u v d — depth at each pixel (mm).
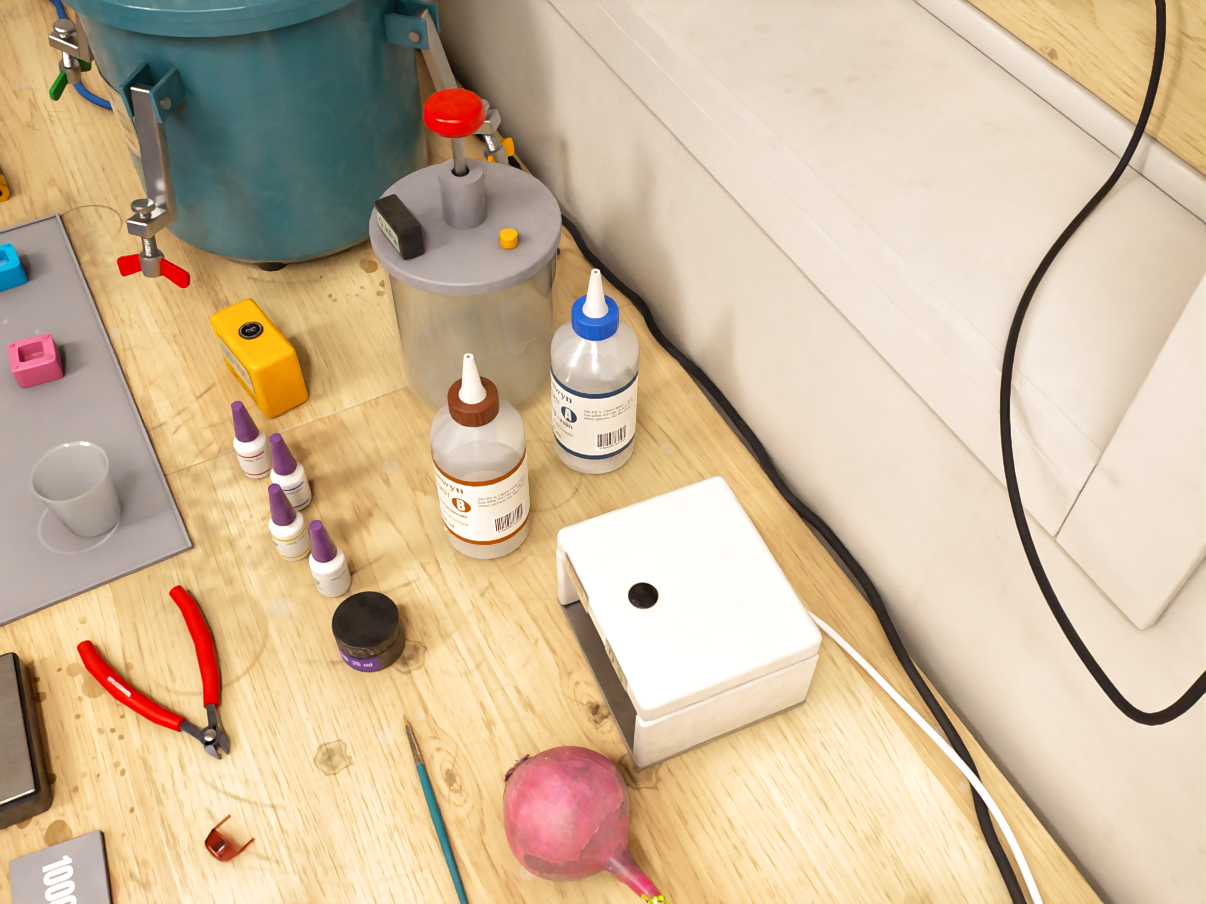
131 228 821
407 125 934
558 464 840
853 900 647
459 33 1118
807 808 680
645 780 690
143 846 661
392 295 949
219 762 694
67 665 733
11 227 991
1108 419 543
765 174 690
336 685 727
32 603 759
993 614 659
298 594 768
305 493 803
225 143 846
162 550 787
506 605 765
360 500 818
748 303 787
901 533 717
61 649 740
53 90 985
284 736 705
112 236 991
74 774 688
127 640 745
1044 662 631
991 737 711
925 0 763
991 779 693
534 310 940
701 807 680
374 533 800
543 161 1041
